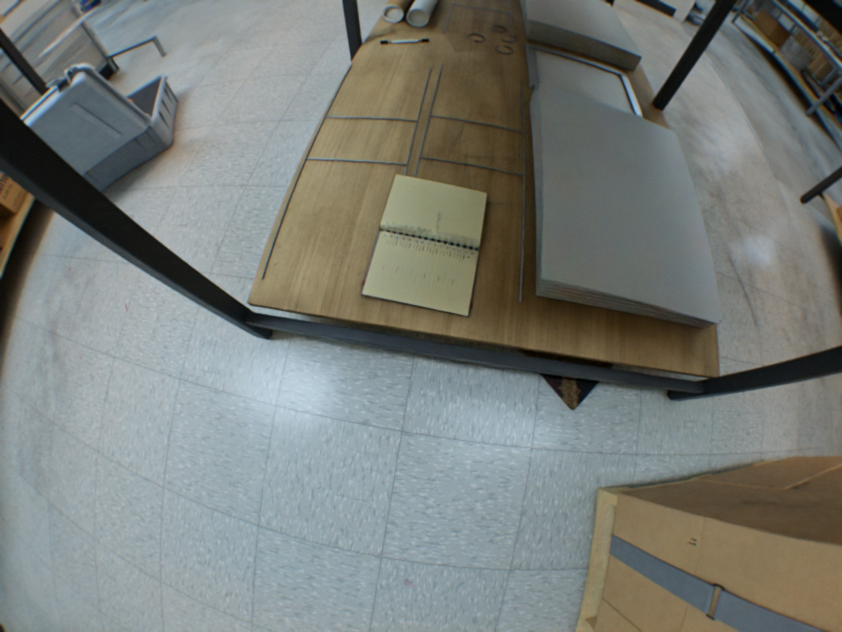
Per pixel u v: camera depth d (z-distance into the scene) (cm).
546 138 65.5
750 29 223.6
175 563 60.1
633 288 56.3
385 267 62.8
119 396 71.2
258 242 83.9
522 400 74.7
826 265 93.4
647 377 61.3
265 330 72.9
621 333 61.7
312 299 62.0
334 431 71.9
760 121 121.8
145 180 91.1
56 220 87.9
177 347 75.6
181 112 101.1
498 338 60.9
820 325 83.5
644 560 43.3
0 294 78.1
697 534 33.7
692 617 27.5
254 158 92.2
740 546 25.0
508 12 97.4
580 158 64.4
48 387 69.7
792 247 93.3
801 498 26.5
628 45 83.5
